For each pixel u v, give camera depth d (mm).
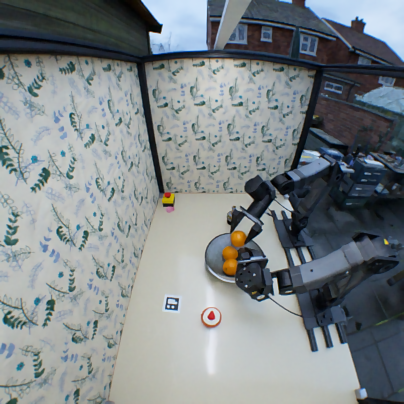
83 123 337
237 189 1079
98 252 423
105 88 399
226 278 636
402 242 1576
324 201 2327
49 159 251
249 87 656
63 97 256
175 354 451
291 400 311
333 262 307
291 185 532
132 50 710
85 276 356
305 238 769
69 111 283
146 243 813
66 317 268
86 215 377
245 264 475
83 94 315
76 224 338
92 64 317
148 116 743
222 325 525
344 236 1784
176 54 552
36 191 226
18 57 139
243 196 1076
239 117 762
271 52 7206
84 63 289
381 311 1028
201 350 461
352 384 298
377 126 2065
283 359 413
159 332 507
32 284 204
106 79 393
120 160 551
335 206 2231
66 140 290
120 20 520
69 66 248
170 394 352
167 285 650
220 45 450
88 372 283
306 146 3803
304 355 410
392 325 901
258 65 581
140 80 621
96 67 336
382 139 1995
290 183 525
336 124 3169
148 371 403
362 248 270
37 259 222
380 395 549
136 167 698
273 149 869
